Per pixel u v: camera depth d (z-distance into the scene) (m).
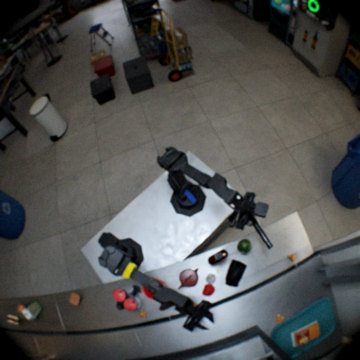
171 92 2.672
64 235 2.043
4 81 2.652
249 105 2.438
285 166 2.062
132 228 1.264
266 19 3.415
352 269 0.603
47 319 0.926
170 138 2.360
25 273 1.890
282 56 2.850
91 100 2.849
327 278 0.808
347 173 1.542
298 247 0.968
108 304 0.962
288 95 2.459
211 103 2.509
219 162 2.170
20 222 2.060
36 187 2.354
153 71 2.925
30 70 4.011
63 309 0.956
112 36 3.712
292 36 2.666
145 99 2.676
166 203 1.303
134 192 2.149
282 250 0.977
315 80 2.563
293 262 0.941
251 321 0.807
